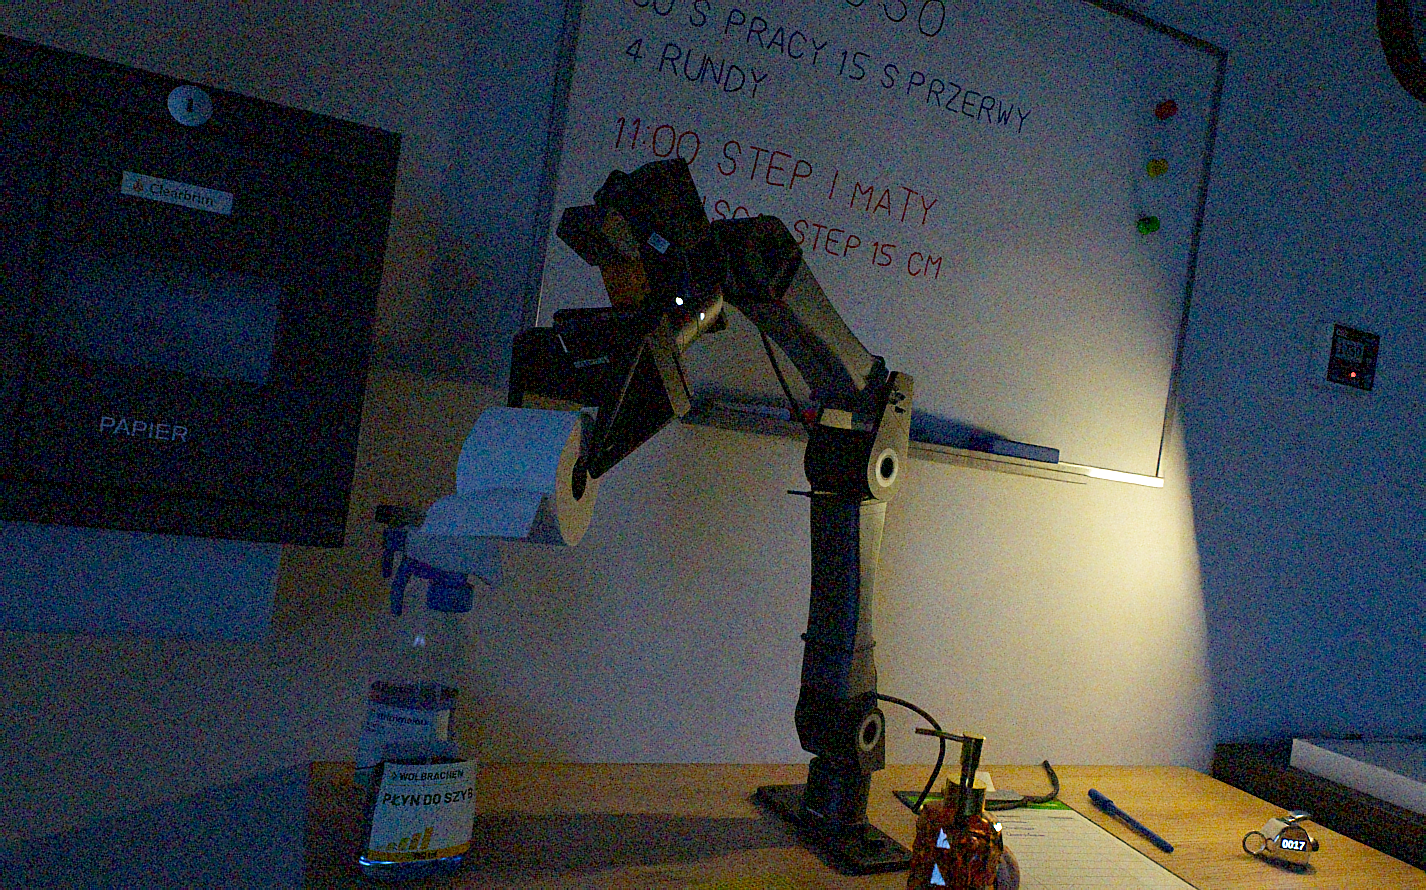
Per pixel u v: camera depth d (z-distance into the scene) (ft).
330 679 3.167
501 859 2.652
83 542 2.390
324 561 3.137
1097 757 4.482
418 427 3.223
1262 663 4.870
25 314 2.170
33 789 2.867
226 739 3.059
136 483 2.274
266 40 2.978
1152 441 4.427
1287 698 4.959
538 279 3.290
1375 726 5.246
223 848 3.075
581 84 3.314
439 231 3.209
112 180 2.217
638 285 2.263
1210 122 4.430
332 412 2.429
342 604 3.166
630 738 3.584
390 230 3.150
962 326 3.983
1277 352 4.770
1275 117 4.662
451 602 2.473
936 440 3.969
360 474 3.162
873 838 3.026
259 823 3.112
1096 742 4.473
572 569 3.458
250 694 3.077
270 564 2.556
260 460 2.373
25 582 2.349
